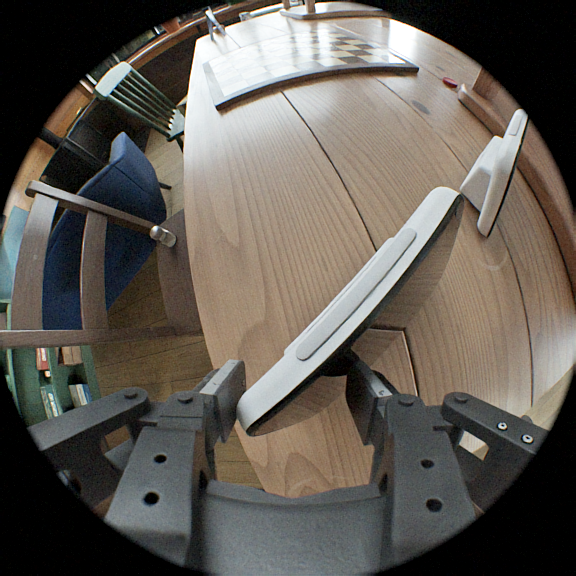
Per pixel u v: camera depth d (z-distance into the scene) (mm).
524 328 109
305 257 161
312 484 131
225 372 76
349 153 167
